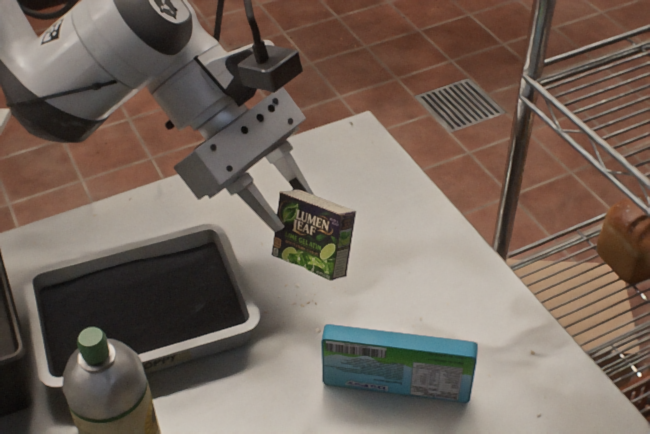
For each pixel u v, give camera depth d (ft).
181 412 2.937
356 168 3.783
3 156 8.324
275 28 9.797
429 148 8.321
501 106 8.756
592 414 2.910
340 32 9.723
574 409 2.924
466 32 9.689
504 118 8.622
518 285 3.307
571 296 6.452
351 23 9.847
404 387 2.942
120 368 2.279
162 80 2.922
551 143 8.348
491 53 9.401
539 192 7.876
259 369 3.055
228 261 3.236
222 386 3.008
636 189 7.886
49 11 10.109
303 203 3.017
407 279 3.336
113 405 2.269
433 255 3.421
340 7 10.084
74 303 3.183
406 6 10.080
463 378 2.856
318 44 9.565
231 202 3.646
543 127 8.517
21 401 2.903
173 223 3.564
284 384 3.010
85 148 8.390
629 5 10.030
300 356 3.091
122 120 8.682
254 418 2.917
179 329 3.090
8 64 2.712
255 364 3.070
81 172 8.149
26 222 7.697
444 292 3.288
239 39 9.653
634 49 3.596
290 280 3.340
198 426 2.898
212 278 3.249
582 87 3.408
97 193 7.946
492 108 8.795
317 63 9.316
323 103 8.830
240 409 2.942
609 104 8.755
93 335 2.224
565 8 10.004
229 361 3.080
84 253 3.454
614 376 6.275
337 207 2.990
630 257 4.059
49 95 2.667
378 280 3.334
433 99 8.877
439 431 2.873
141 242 3.308
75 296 3.211
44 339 3.021
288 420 2.910
